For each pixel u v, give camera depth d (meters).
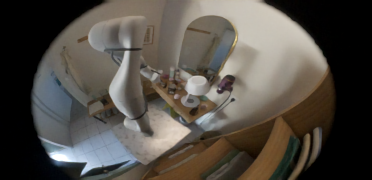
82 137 0.900
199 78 0.629
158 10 0.454
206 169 0.272
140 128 0.320
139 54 0.142
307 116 0.074
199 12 0.344
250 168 0.072
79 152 0.631
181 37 0.718
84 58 0.541
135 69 0.158
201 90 0.633
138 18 0.064
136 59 0.141
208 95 0.968
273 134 0.116
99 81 0.992
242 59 0.478
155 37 0.930
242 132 0.289
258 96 0.535
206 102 0.942
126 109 0.219
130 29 0.075
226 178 0.169
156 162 0.678
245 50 0.415
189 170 0.265
